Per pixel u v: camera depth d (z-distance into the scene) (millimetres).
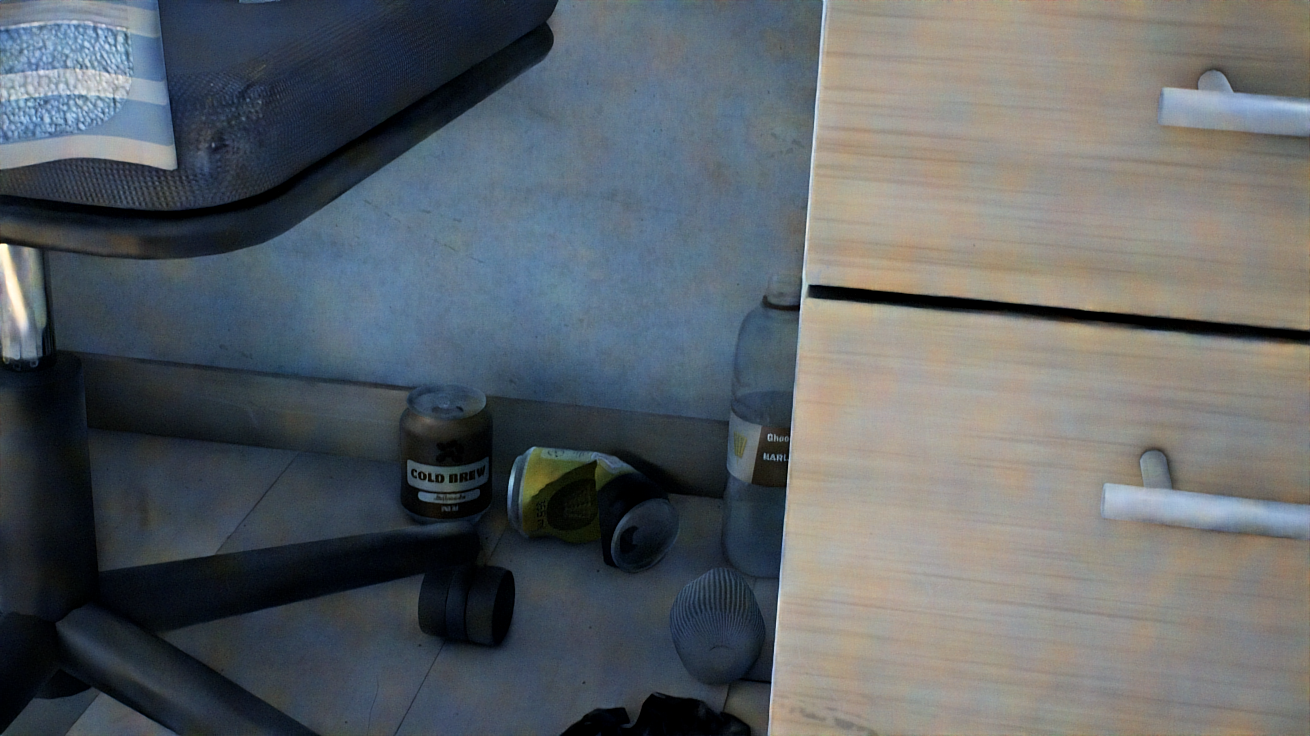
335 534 1327
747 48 1287
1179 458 682
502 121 1336
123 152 594
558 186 1347
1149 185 648
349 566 1104
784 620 734
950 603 719
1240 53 627
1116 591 706
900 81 650
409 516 1357
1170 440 680
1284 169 638
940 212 664
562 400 1408
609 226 1351
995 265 668
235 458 1436
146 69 577
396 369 1423
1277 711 712
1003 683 728
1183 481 685
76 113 591
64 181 658
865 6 643
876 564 719
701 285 1356
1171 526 692
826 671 739
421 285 1394
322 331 1422
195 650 1175
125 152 594
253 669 1157
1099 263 661
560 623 1224
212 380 1442
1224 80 618
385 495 1387
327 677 1152
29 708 1107
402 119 809
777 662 742
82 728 1090
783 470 1254
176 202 660
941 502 705
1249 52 626
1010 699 730
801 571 725
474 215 1366
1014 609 716
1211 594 699
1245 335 667
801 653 738
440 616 1175
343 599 1242
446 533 1156
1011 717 733
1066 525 699
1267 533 641
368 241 1388
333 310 1414
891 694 738
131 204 659
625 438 1399
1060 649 718
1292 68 626
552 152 1338
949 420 692
